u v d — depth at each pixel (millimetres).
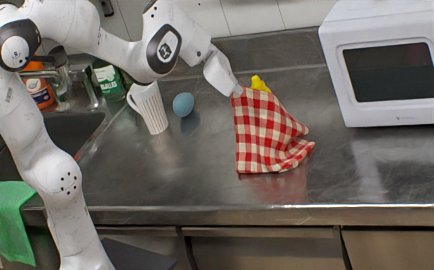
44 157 3018
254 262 3192
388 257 2929
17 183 3730
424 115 2987
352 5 3061
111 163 3578
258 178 3164
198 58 3095
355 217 2896
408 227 2865
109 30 3925
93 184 3520
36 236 3656
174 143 3514
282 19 3527
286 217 3019
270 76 3599
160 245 3375
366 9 3014
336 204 2918
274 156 3155
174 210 3230
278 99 3463
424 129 3020
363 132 3128
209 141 3435
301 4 3462
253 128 3178
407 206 2797
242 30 3626
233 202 3119
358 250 2970
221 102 3597
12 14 2896
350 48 3018
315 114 3306
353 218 2901
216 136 3442
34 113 2989
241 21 3611
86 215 3120
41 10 2895
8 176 4037
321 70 3495
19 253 3689
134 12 3827
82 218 3103
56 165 2976
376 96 3051
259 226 3112
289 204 3003
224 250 3238
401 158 2959
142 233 3366
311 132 3239
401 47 2935
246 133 3199
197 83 3768
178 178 3339
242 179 3193
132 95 3566
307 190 3019
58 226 3085
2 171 4017
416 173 2881
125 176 3477
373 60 3001
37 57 3846
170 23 3057
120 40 3113
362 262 2983
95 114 3957
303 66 3545
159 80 3888
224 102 3589
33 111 2987
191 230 3251
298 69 3555
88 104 4001
